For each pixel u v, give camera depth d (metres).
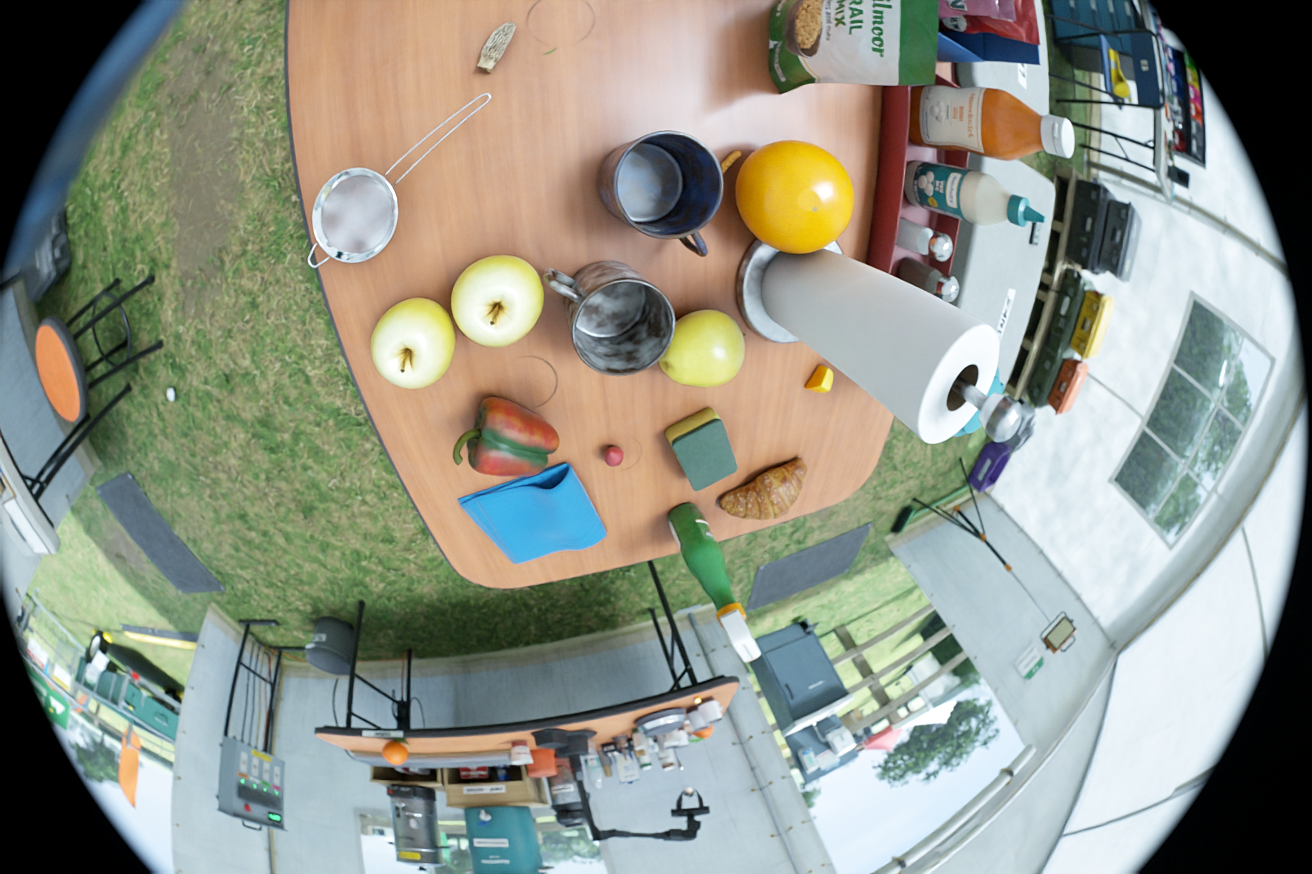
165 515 0.932
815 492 0.655
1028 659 1.558
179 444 0.843
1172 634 0.689
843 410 0.556
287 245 0.715
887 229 0.365
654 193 0.321
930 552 2.462
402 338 0.264
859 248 0.406
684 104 0.279
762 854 1.110
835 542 2.361
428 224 0.285
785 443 0.559
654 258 0.362
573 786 1.278
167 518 0.940
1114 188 0.977
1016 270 0.548
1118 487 1.457
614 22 0.218
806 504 0.668
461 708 1.787
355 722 1.580
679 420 0.483
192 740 0.661
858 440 0.609
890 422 0.610
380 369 0.275
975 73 0.321
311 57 0.150
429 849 0.875
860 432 0.598
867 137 0.323
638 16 0.218
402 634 1.802
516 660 2.071
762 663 2.862
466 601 1.742
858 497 2.133
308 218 0.239
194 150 0.412
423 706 1.761
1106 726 0.863
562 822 1.127
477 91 0.230
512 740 1.157
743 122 0.298
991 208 0.264
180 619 1.288
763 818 1.274
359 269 0.285
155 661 1.462
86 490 0.605
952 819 0.931
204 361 0.765
